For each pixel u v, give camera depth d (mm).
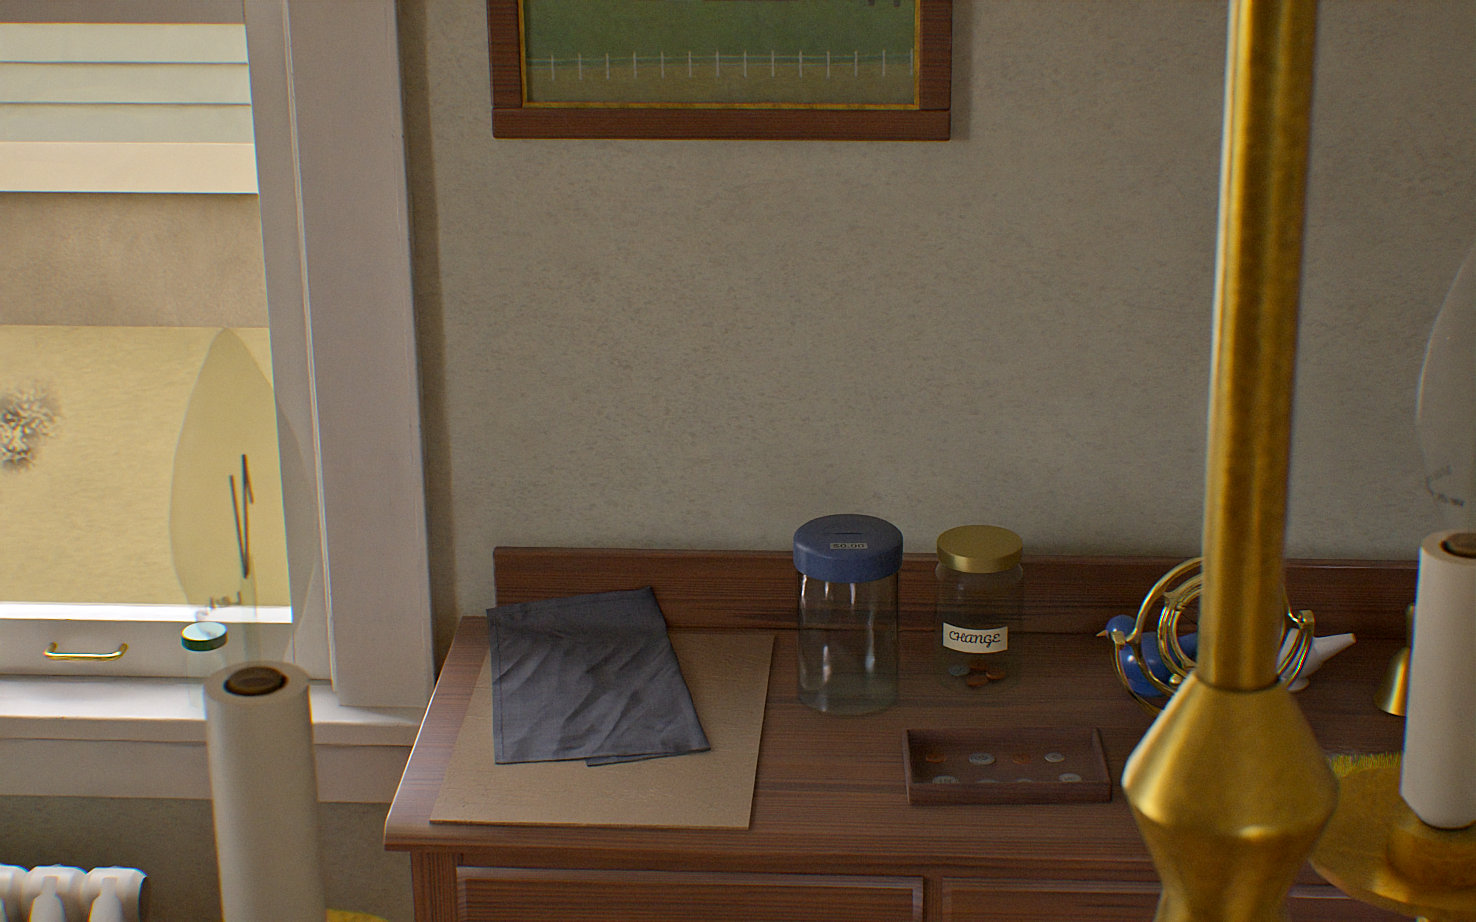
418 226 3036
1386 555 3107
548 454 3124
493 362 3088
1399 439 3057
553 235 3030
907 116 2936
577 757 2846
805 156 2981
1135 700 2812
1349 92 2920
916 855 2706
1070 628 3100
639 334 3066
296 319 3127
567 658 3049
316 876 673
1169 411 3061
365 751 3255
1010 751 2850
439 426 3120
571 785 2798
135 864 3351
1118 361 3044
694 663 3041
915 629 3112
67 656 3262
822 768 2831
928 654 3062
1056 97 2941
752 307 3047
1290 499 3090
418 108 2988
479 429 3118
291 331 3132
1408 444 3058
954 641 2953
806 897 2742
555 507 3147
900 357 3057
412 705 3227
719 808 2753
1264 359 451
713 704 2953
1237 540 463
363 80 2960
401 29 2948
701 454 3113
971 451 3092
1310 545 3109
